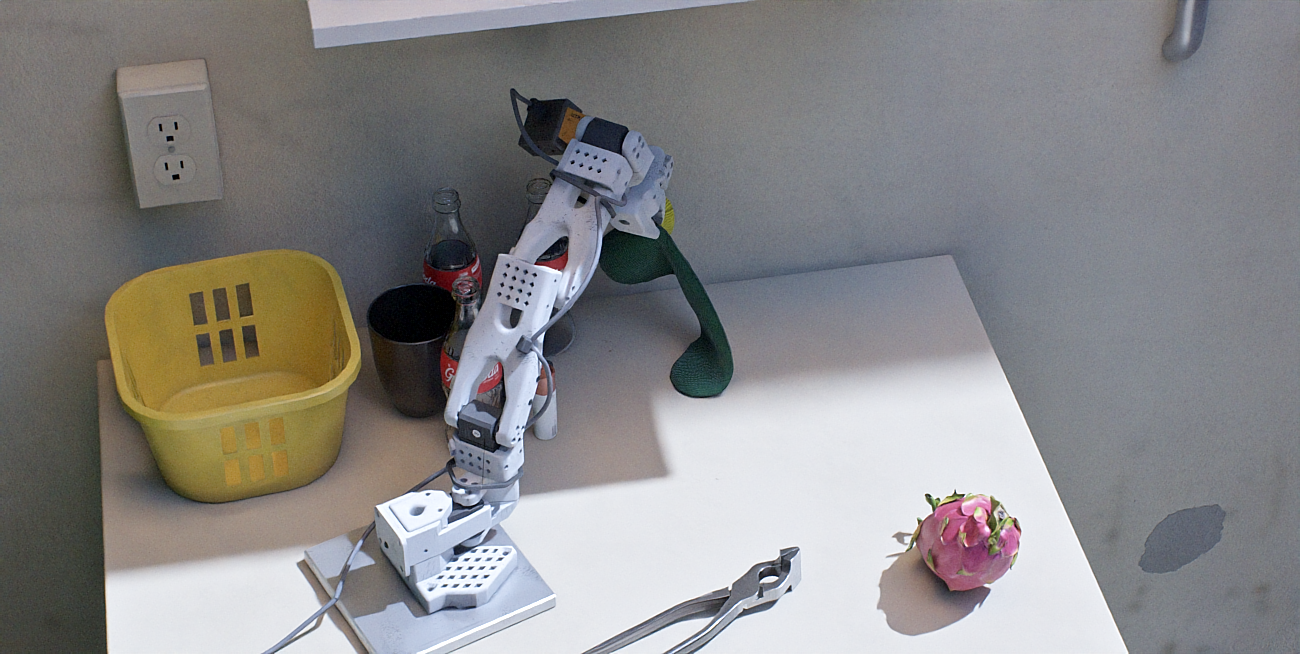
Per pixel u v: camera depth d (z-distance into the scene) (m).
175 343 2.245
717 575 2.098
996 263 2.444
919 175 2.359
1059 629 2.051
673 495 2.170
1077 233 2.439
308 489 2.178
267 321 2.260
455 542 2.051
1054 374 2.549
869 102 2.295
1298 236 2.494
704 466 2.197
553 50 2.198
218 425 2.090
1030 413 2.577
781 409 2.252
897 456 2.205
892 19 2.243
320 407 2.113
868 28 2.245
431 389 2.207
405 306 2.239
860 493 2.171
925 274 2.393
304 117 2.194
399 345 2.169
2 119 2.139
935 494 2.169
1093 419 2.599
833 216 2.370
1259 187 2.445
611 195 2.066
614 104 2.245
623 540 2.130
